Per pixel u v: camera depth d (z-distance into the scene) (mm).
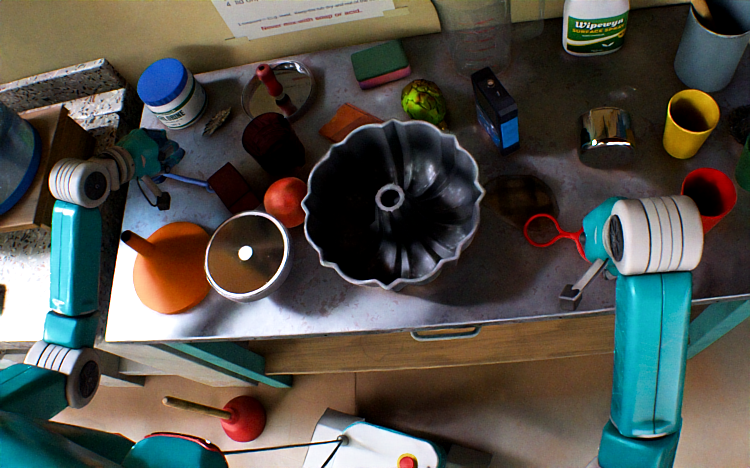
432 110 964
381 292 912
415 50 1079
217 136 1101
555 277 861
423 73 1054
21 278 1084
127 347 1221
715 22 896
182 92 1066
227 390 1722
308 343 1516
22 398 685
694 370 1459
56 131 1054
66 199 811
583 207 893
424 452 1310
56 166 810
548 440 1478
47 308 1042
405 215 872
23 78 1165
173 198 1069
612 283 838
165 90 1047
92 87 1174
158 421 1729
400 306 897
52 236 820
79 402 817
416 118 979
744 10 832
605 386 1498
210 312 962
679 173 878
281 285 953
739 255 809
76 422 1786
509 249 894
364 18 1051
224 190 986
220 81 1156
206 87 1158
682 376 511
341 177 954
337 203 964
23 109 1231
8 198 983
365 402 1624
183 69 1060
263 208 1016
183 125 1117
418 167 967
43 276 1073
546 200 910
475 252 904
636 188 885
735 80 917
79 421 1785
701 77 892
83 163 805
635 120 930
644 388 517
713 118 820
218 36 1087
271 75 1034
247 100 1113
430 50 1071
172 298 954
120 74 1169
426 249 912
